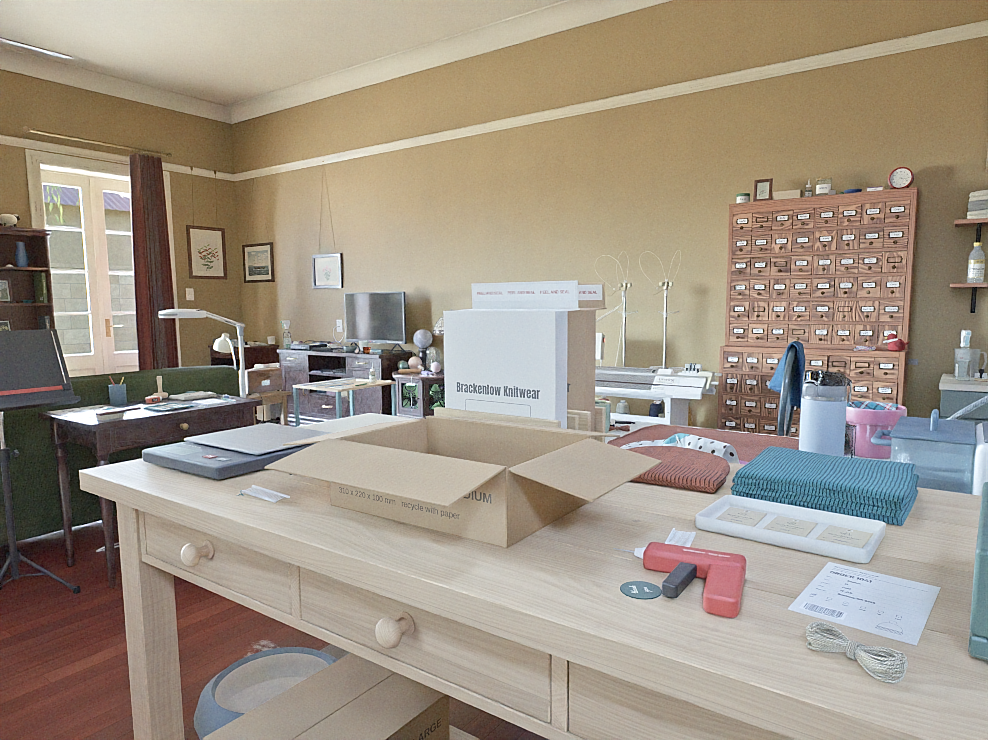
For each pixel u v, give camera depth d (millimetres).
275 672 2033
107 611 2583
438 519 845
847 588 671
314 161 6167
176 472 1159
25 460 2994
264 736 1301
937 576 699
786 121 3819
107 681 2102
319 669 2015
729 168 4029
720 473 1040
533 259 4904
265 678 2019
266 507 955
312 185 6244
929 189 3455
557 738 679
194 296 6654
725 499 932
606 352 4631
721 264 4113
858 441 1639
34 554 3182
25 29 4798
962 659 538
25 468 2996
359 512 929
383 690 1453
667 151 4241
